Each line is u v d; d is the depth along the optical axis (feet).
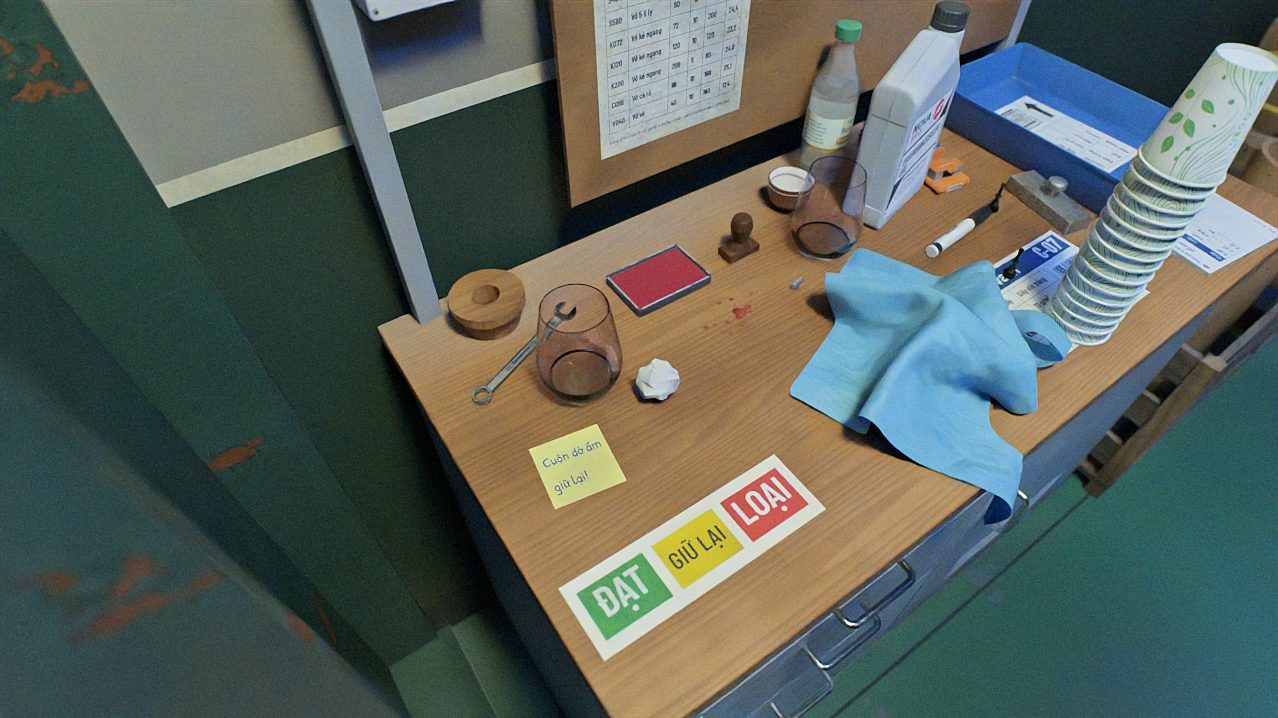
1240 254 2.946
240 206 2.187
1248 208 3.201
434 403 2.460
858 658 4.748
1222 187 3.312
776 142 3.527
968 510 2.925
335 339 2.739
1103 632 4.831
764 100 3.007
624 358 2.594
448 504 3.914
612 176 2.787
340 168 2.302
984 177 3.354
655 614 1.956
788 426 2.388
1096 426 3.913
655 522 2.153
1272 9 6.645
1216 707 4.481
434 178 2.535
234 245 2.257
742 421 2.403
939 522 2.153
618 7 2.304
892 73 2.641
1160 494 5.559
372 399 3.063
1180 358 4.505
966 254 2.976
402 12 1.971
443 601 4.598
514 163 2.697
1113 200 2.309
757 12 2.663
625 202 3.185
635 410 2.437
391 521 3.711
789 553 2.081
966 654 4.752
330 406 2.946
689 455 2.314
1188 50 6.012
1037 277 2.878
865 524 2.142
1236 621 4.859
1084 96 3.713
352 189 2.376
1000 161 3.446
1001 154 3.436
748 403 2.454
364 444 3.215
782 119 3.156
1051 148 3.193
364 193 2.411
